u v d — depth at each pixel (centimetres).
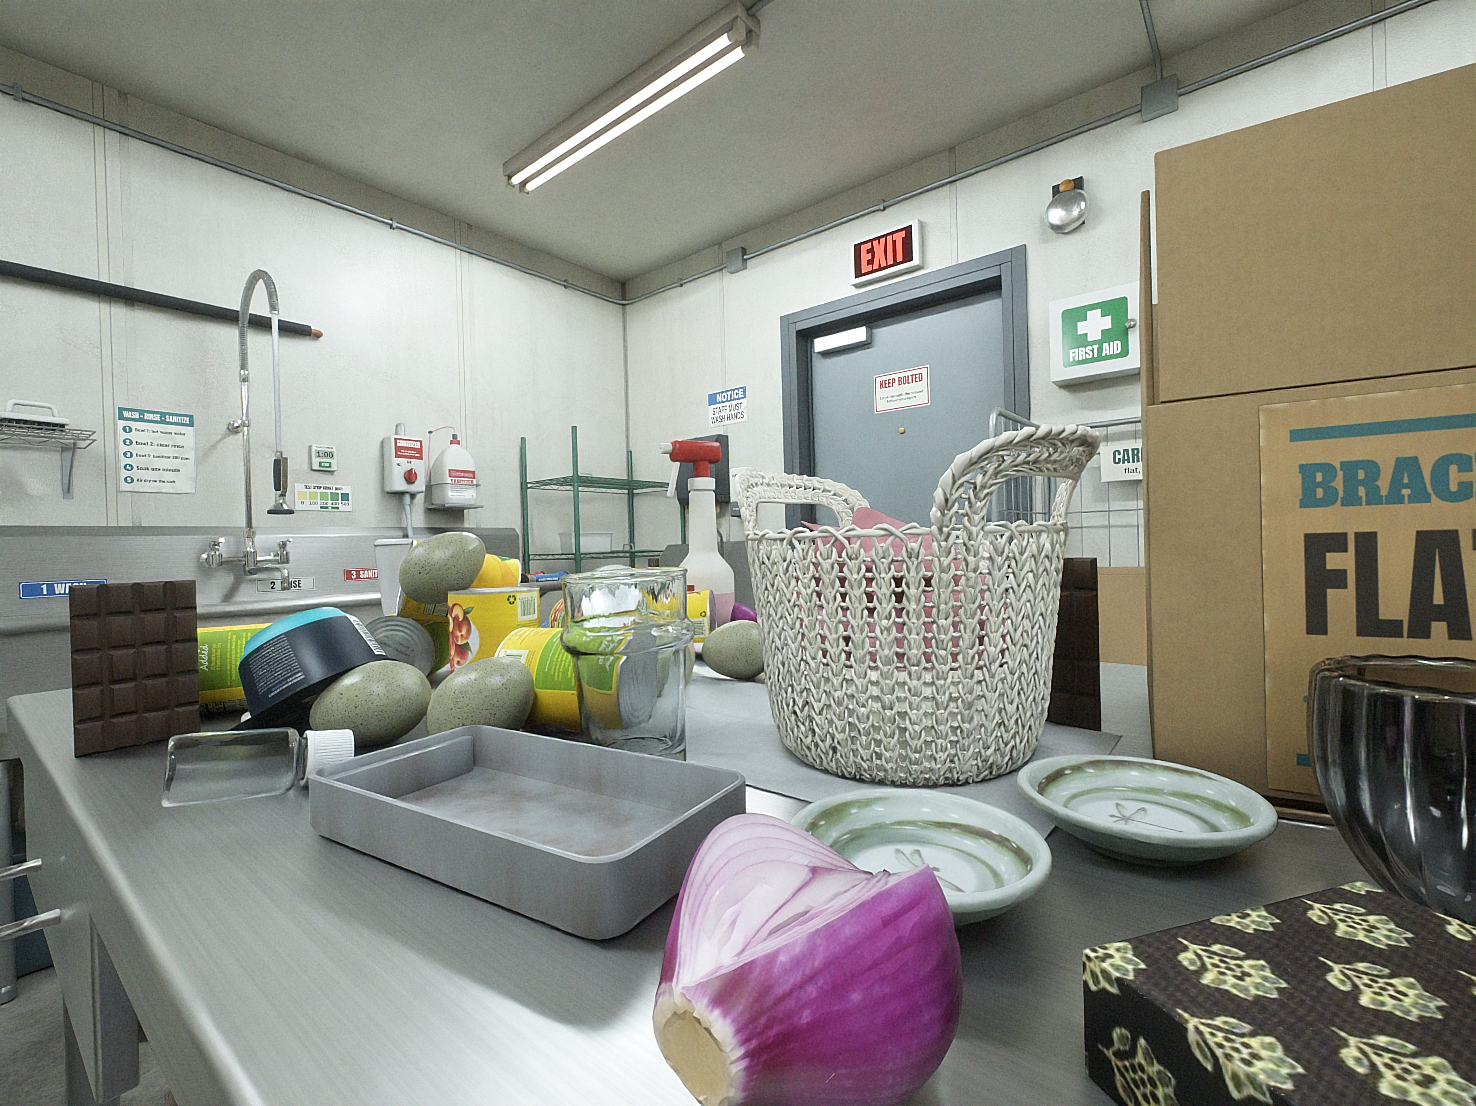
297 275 257.5
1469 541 27.4
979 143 255.7
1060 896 24.7
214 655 55.5
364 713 44.8
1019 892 20.9
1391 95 28.4
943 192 265.1
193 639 51.0
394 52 204.9
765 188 288.9
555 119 238.8
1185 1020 14.0
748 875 16.9
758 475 49.6
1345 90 189.9
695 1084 13.1
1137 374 223.9
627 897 22.7
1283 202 30.3
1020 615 34.4
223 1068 17.7
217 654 55.7
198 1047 18.8
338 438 267.8
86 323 211.3
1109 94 227.4
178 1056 20.2
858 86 225.9
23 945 164.7
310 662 46.2
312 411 260.7
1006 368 250.0
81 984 37.6
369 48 203.0
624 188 285.8
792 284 312.2
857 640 34.6
